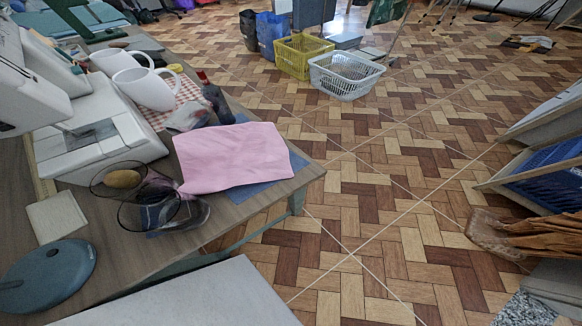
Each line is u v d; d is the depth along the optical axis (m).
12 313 0.232
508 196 0.950
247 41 2.053
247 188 0.341
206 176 0.355
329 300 0.796
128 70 0.411
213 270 0.544
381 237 0.937
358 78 1.783
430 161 1.196
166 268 0.477
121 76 0.409
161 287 0.344
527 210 0.991
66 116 0.245
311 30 2.495
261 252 0.915
